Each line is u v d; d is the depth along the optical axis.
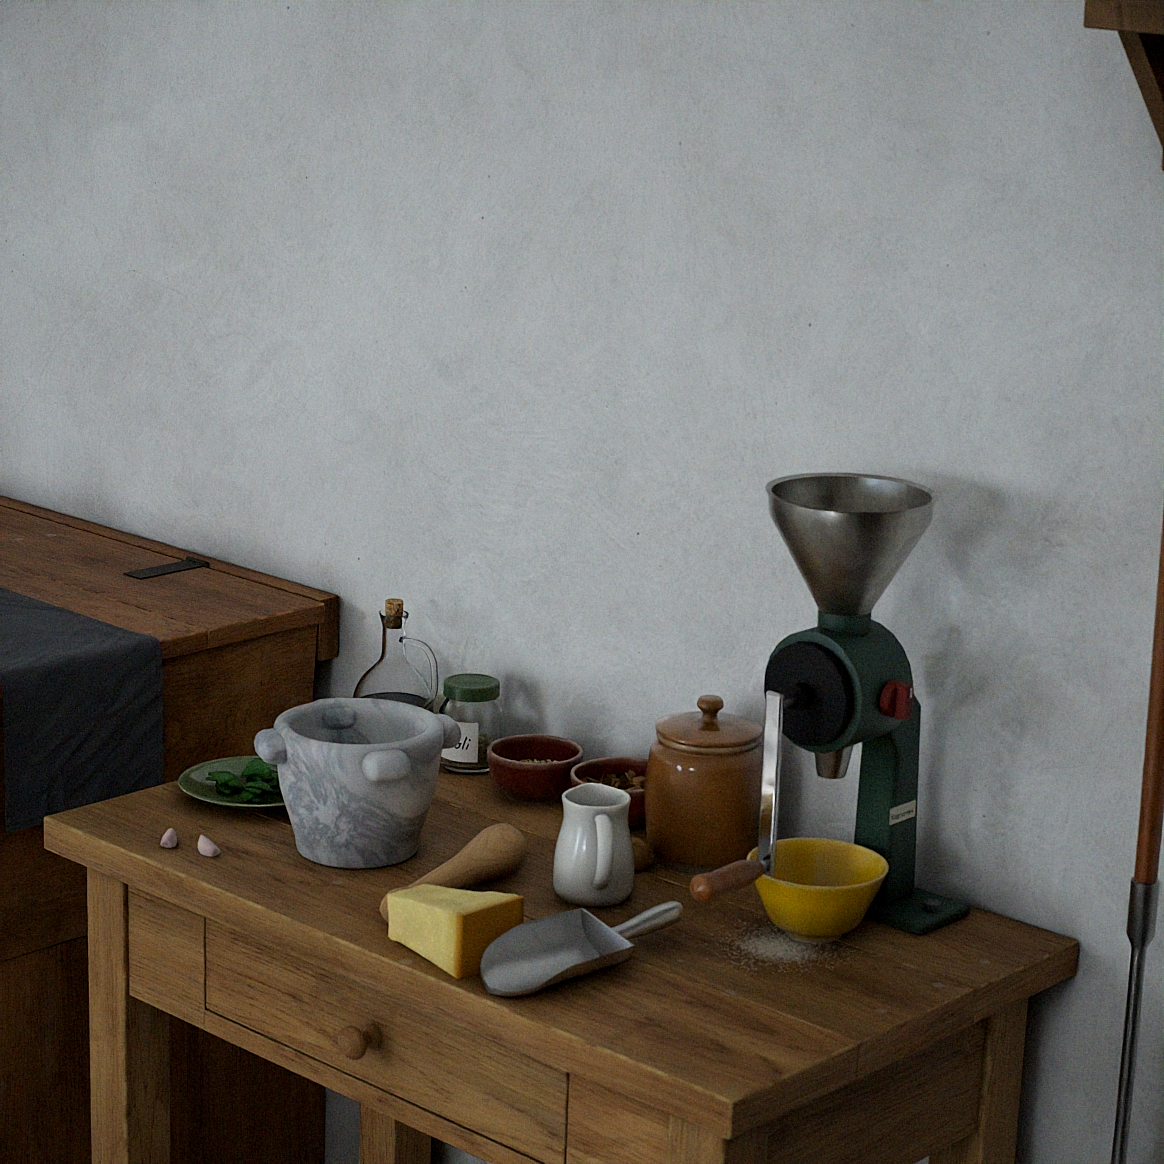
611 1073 2.316
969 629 2.615
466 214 2.975
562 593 2.969
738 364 2.754
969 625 2.615
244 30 3.168
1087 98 2.434
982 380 2.559
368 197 3.073
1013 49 2.476
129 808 2.845
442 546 3.083
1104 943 2.570
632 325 2.841
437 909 2.461
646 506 2.867
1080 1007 2.601
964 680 2.629
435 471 3.070
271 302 3.211
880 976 2.487
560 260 2.894
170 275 3.329
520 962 2.460
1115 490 2.482
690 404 2.805
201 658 3.077
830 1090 2.329
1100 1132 2.610
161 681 3.012
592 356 2.885
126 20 3.309
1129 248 2.431
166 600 3.164
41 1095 3.050
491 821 2.845
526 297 2.935
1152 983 2.542
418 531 3.105
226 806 2.829
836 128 2.623
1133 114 2.406
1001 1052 2.580
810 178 2.654
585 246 2.867
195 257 3.292
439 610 3.103
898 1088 2.474
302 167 3.139
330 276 3.136
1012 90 2.484
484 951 2.463
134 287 3.380
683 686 2.874
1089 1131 2.619
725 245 2.740
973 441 2.577
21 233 3.516
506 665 3.045
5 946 2.967
